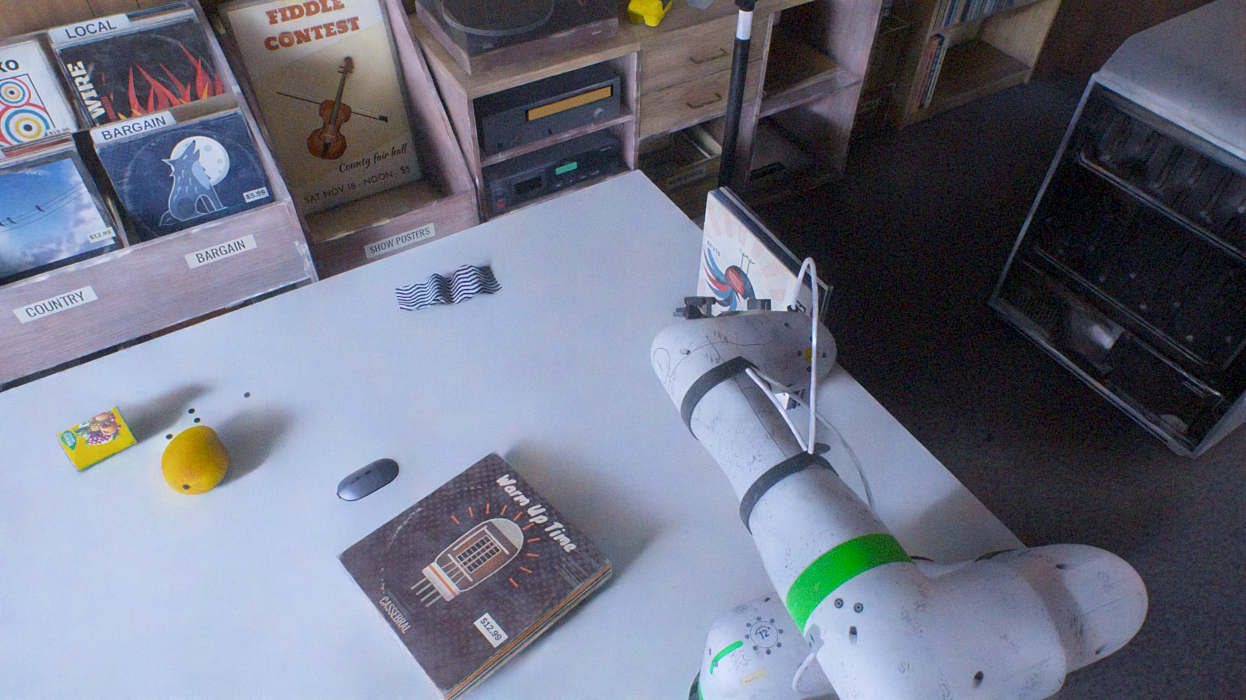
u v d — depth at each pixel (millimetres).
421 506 1441
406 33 2345
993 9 3402
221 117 1974
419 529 1407
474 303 1833
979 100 3788
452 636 1268
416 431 1600
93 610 1350
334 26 2352
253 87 2324
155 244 1872
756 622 1094
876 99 3462
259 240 2001
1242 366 2230
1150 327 2399
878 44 3250
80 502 1482
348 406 1637
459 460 1557
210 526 1456
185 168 1988
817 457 861
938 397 2624
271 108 2375
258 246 2010
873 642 714
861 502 829
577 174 2595
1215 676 2051
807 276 1447
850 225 3179
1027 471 2443
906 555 787
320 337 1757
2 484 1504
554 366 1716
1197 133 2074
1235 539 2306
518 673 1296
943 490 1534
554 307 1829
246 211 1948
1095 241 2439
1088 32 3618
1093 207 2393
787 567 798
